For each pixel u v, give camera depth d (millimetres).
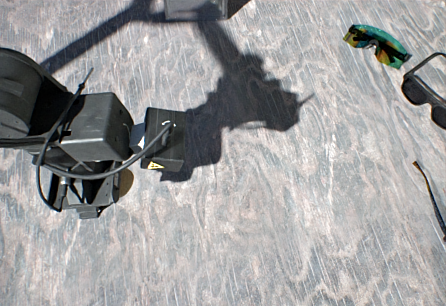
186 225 635
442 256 626
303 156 699
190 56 794
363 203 663
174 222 636
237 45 811
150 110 456
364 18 859
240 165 687
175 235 627
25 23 819
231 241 625
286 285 598
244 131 719
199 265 607
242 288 594
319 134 721
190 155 692
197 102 744
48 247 611
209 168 682
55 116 411
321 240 631
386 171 692
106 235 623
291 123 730
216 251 617
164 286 591
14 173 665
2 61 364
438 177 690
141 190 659
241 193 663
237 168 684
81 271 597
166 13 819
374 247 629
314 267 611
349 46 821
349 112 746
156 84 759
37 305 573
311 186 674
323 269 611
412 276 610
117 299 580
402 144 718
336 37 831
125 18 835
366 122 737
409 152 711
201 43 811
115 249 613
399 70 796
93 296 581
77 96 423
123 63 780
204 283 595
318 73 786
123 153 431
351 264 616
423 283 606
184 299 584
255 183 672
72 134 400
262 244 625
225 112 736
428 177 689
